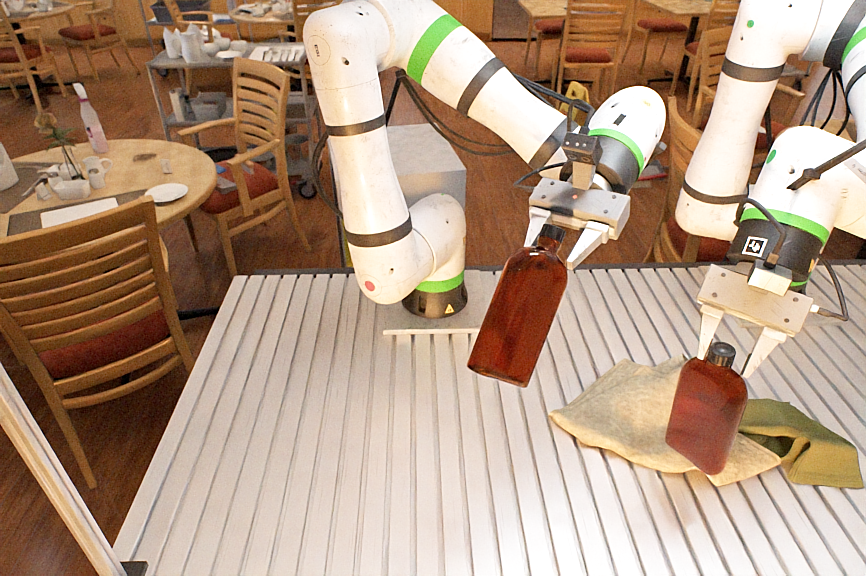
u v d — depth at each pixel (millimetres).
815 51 989
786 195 726
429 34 960
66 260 1528
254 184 2784
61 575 1692
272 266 3046
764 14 990
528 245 765
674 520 888
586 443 998
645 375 1118
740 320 1270
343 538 865
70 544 1771
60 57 6676
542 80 5665
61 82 5341
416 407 1080
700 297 776
